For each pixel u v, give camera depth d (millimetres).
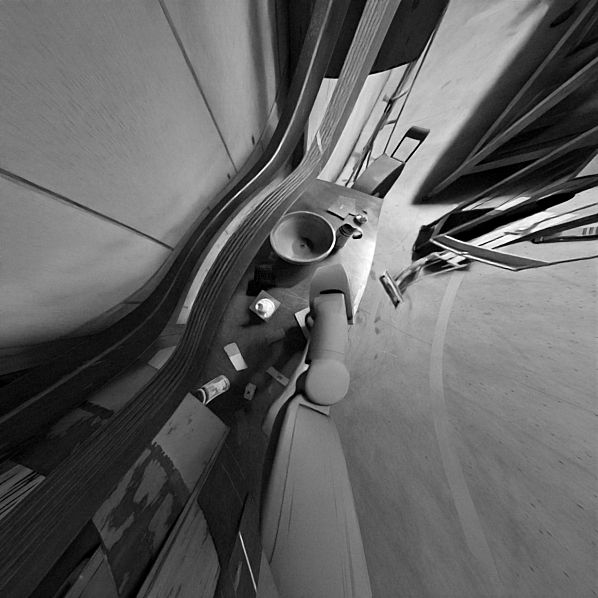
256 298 580
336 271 262
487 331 1244
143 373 242
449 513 1038
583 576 1024
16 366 235
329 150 286
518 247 1426
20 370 232
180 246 342
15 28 209
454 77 2063
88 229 239
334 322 201
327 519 88
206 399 399
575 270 1348
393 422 1105
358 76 289
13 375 230
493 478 1064
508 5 2132
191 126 288
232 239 189
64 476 141
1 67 206
